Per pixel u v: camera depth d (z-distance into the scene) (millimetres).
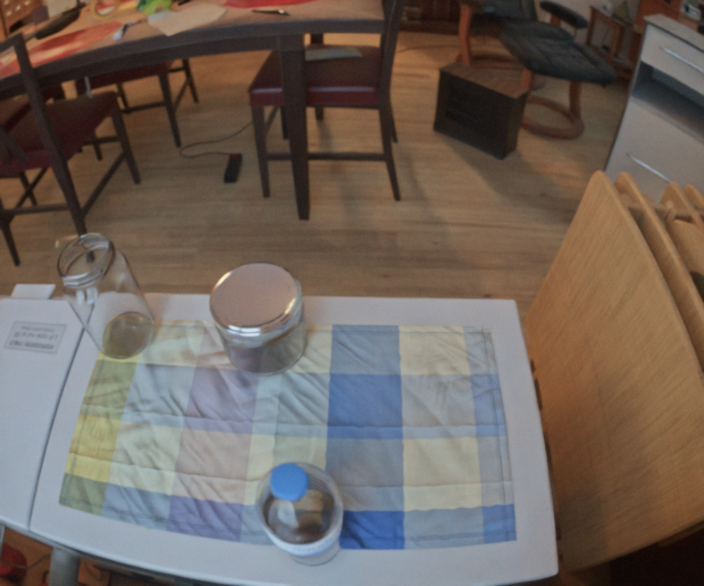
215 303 408
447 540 342
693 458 331
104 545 325
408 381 445
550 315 727
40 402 416
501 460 388
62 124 1274
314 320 494
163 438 401
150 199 1701
